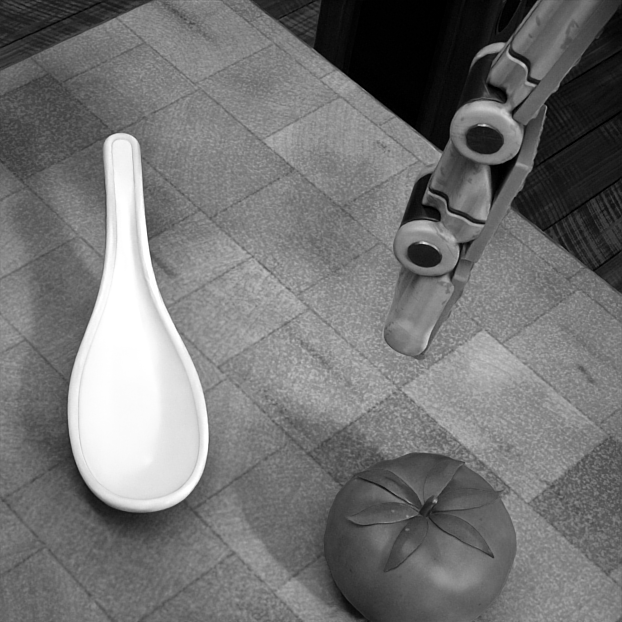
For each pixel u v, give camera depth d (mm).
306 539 481
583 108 2024
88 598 457
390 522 438
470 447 512
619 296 567
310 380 522
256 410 511
